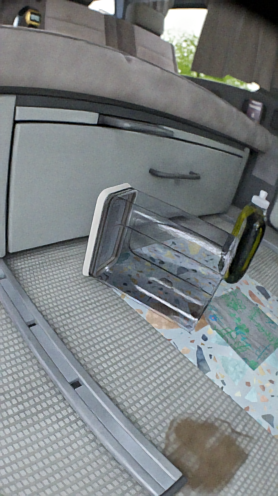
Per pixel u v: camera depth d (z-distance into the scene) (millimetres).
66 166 467
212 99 565
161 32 1016
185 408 337
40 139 400
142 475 239
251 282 660
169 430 305
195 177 680
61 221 539
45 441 266
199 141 666
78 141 448
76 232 584
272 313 564
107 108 450
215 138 721
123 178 577
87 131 446
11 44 247
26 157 405
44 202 485
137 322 461
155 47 1012
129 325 452
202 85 1169
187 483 244
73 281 516
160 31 1008
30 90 332
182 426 312
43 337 379
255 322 521
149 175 623
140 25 936
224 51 919
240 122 703
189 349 430
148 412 325
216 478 249
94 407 306
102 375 361
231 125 682
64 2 644
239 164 891
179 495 230
